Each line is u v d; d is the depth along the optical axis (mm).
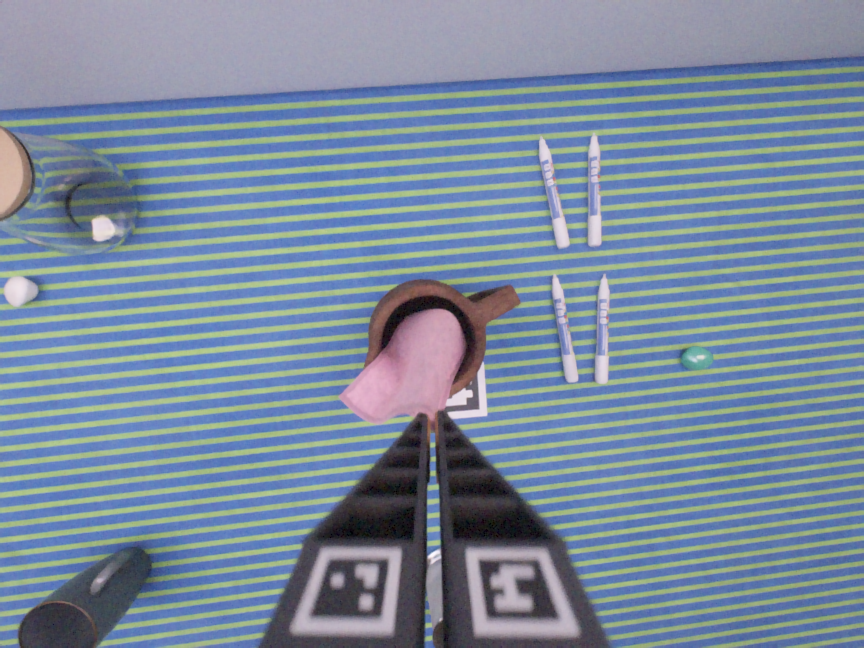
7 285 432
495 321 490
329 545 75
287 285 471
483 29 381
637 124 485
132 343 464
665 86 484
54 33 335
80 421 466
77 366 462
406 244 477
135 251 457
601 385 505
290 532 492
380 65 422
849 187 509
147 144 450
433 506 501
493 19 368
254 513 487
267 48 379
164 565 484
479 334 316
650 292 501
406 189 472
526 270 489
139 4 313
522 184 481
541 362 498
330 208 468
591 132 482
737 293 508
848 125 503
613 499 517
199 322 467
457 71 447
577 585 65
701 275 504
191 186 456
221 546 487
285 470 486
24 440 464
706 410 517
